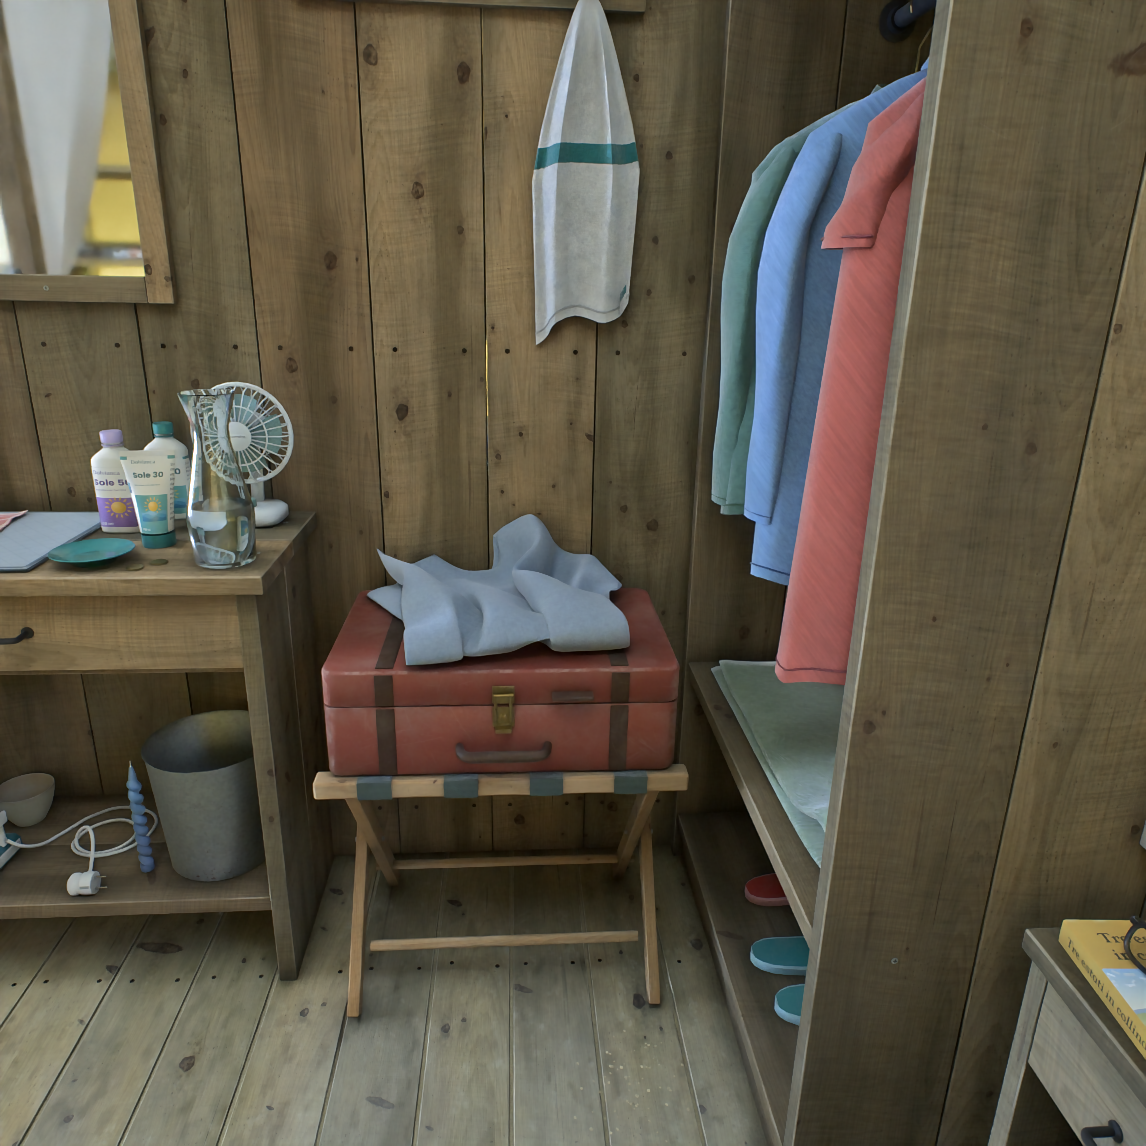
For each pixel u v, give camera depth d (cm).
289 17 130.9
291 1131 122.2
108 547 129.2
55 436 148.2
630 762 127.8
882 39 135.0
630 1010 143.7
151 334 144.1
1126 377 76.3
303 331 145.7
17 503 151.4
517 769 126.8
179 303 142.9
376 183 139.2
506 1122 124.1
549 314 145.1
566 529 160.4
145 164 133.9
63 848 154.5
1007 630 83.7
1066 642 84.6
